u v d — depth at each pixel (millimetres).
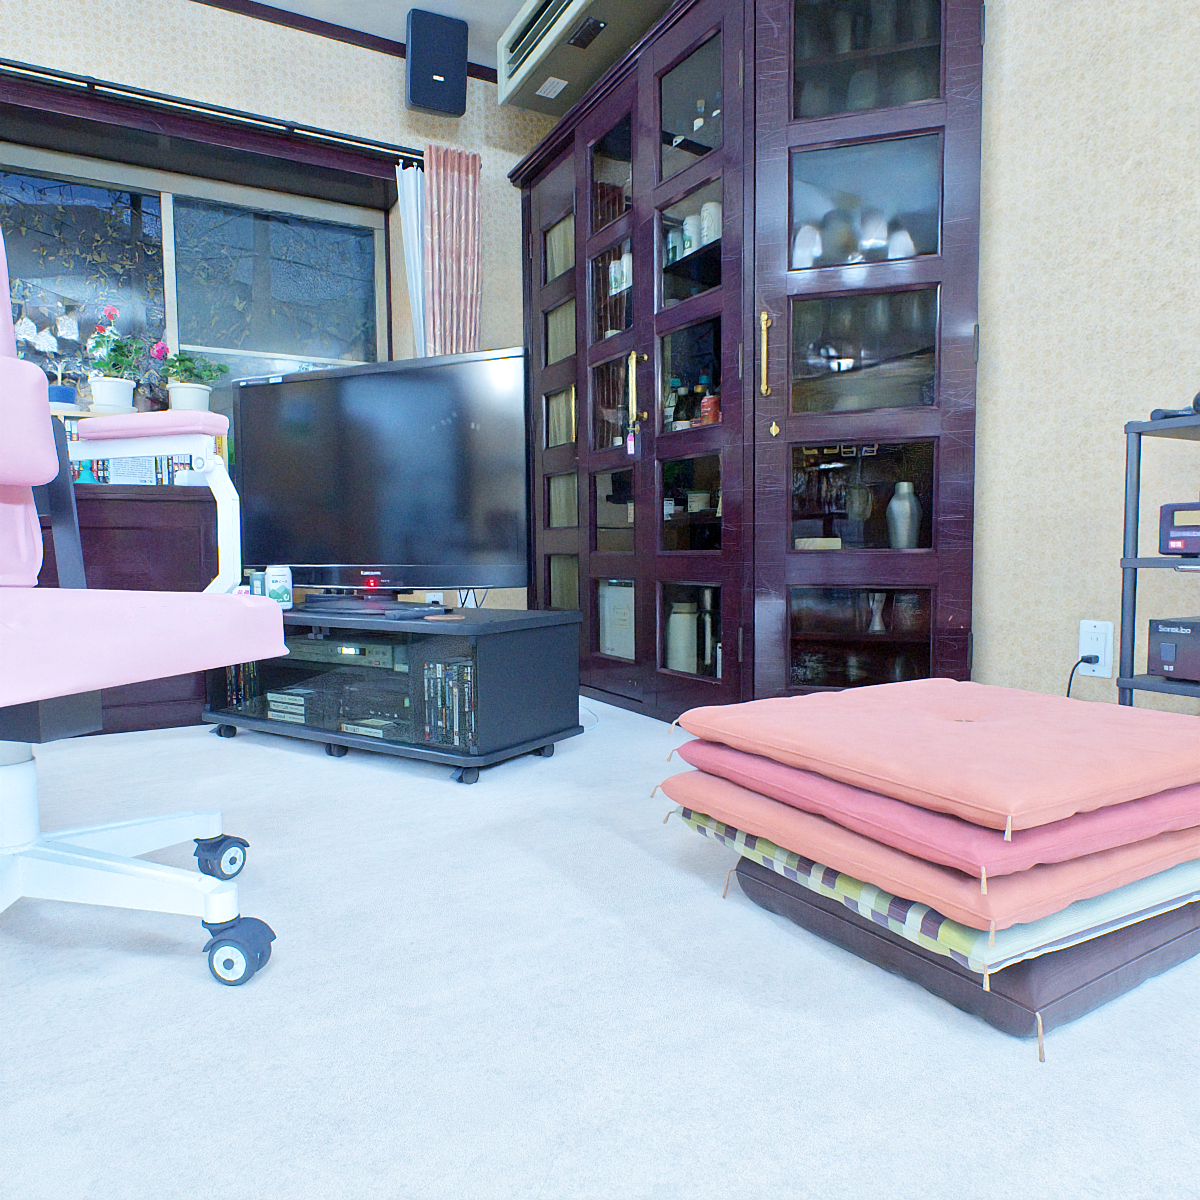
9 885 1030
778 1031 918
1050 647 1917
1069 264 1843
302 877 1367
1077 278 1829
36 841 1082
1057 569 1895
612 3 2473
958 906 834
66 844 1098
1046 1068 849
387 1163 726
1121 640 1416
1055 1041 895
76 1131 770
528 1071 852
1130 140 1722
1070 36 1821
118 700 2503
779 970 1051
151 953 1112
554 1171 715
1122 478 1763
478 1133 762
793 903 1158
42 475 1187
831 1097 807
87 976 1053
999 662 2032
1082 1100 799
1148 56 1686
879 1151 735
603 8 2496
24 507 1246
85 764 2116
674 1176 708
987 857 816
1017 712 1203
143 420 1300
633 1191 692
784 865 1083
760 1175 708
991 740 1017
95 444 1351
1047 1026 883
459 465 2135
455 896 1286
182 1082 840
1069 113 1830
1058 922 877
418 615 2000
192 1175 714
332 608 2175
